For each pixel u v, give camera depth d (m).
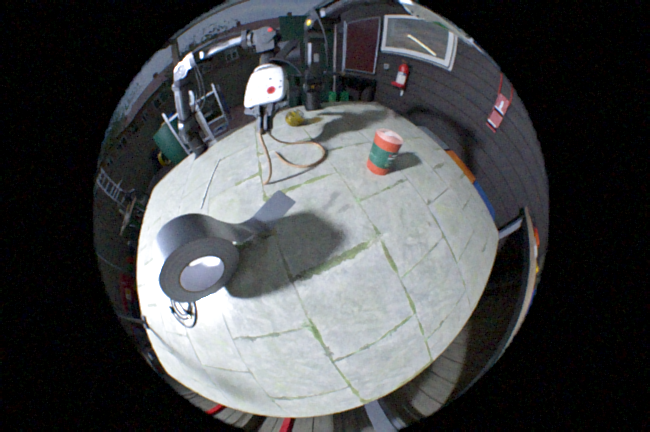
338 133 0.363
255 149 0.338
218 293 0.161
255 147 0.343
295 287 0.179
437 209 0.237
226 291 0.166
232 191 0.266
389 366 0.095
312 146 0.328
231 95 2.814
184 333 0.091
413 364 0.084
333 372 0.101
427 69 0.398
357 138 0.351
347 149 0.322
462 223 0.216
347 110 0.476
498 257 0.338
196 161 0.356
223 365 0.080
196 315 0.127
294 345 0.130
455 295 0.139
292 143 0.329
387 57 0.617
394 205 0.242
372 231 0.219
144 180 1.262
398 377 0.073
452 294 0.142
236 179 0.283
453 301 0.134
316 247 0.208
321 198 0.250
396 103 0.996
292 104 1.901
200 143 0.344
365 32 0.454
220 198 0.258
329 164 0.293
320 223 0.227
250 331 0.135
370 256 0.199
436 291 0.154
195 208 0.247
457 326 0.098
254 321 0.146
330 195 0.253
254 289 0.173
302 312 0.160
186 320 0.113
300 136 0.356
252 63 2.096
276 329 0.143
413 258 0.191
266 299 0.167
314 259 0.199
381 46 0.536
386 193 0.256
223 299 0.157
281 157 0.303
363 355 0.116
